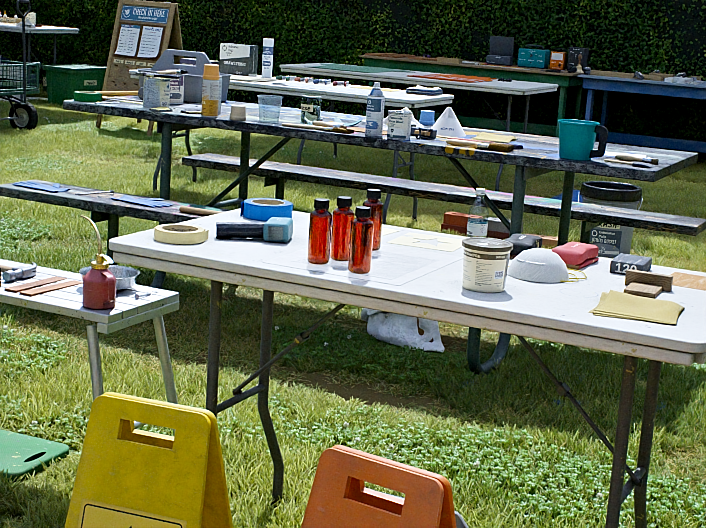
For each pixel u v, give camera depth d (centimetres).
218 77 490.9
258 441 346.9
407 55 1136.1
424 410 394.3
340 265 250.1
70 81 1192.0
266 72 756.7
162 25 1026.8
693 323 222.8
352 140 464.8
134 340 451.9
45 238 616.1
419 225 710.8
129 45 1040.0
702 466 361.8
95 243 610.6
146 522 201.9
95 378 298.4
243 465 335.9
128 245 256.7
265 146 1006.9
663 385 431.9
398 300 232.3
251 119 494.6
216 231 266.9
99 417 206.1
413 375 424.6
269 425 301.6
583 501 323.3
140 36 1035.7
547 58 1096.6
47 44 1365.3
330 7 1213.9
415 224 707.6
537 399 412.3
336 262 252.6
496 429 381.1
